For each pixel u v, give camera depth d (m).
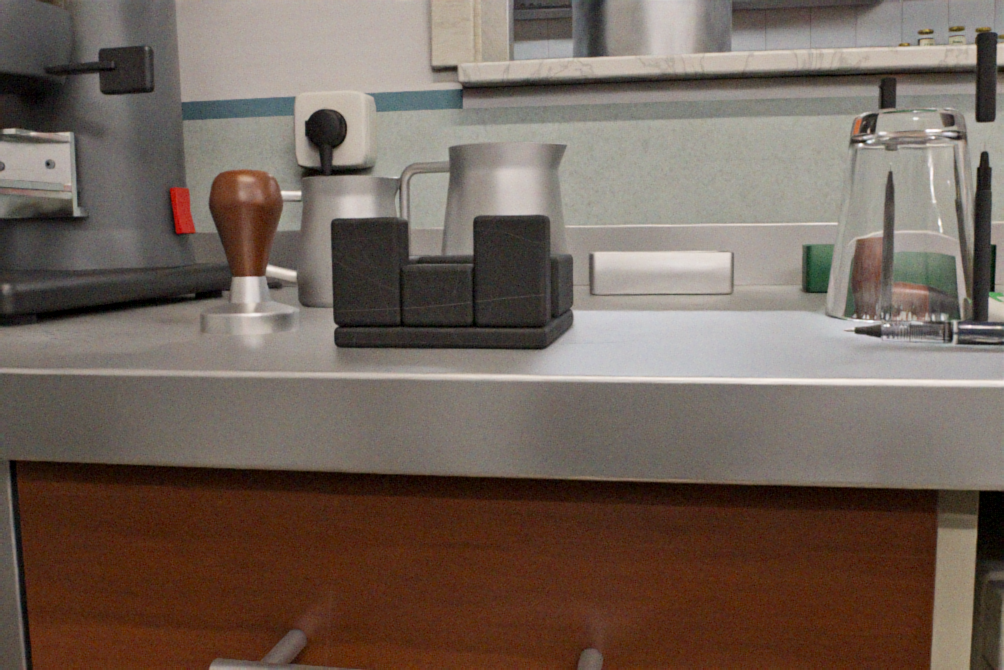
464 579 0.401
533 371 0.364
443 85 0.985
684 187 0.953
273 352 0.435
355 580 0.410
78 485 0.429
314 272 0.707
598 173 0.967
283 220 1.029
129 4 0.748
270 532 0.415
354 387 0.369
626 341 0.461
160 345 0.470
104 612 0.433
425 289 0.438
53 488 0.431
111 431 0.390
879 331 0.429
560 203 0.702
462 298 0.435
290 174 1.023
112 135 0.745
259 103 1.021
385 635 0.410
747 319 0.569
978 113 0.474
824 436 0.341
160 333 0.530
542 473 0.360
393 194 0.731
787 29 4.350
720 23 1.211
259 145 1.025
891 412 0.336
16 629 0.443
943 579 0.387
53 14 0.657
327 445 0.374
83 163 0.736
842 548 0.373
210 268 0.826
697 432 0.348
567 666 0.397
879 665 0.375
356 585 0.410
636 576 0.388
